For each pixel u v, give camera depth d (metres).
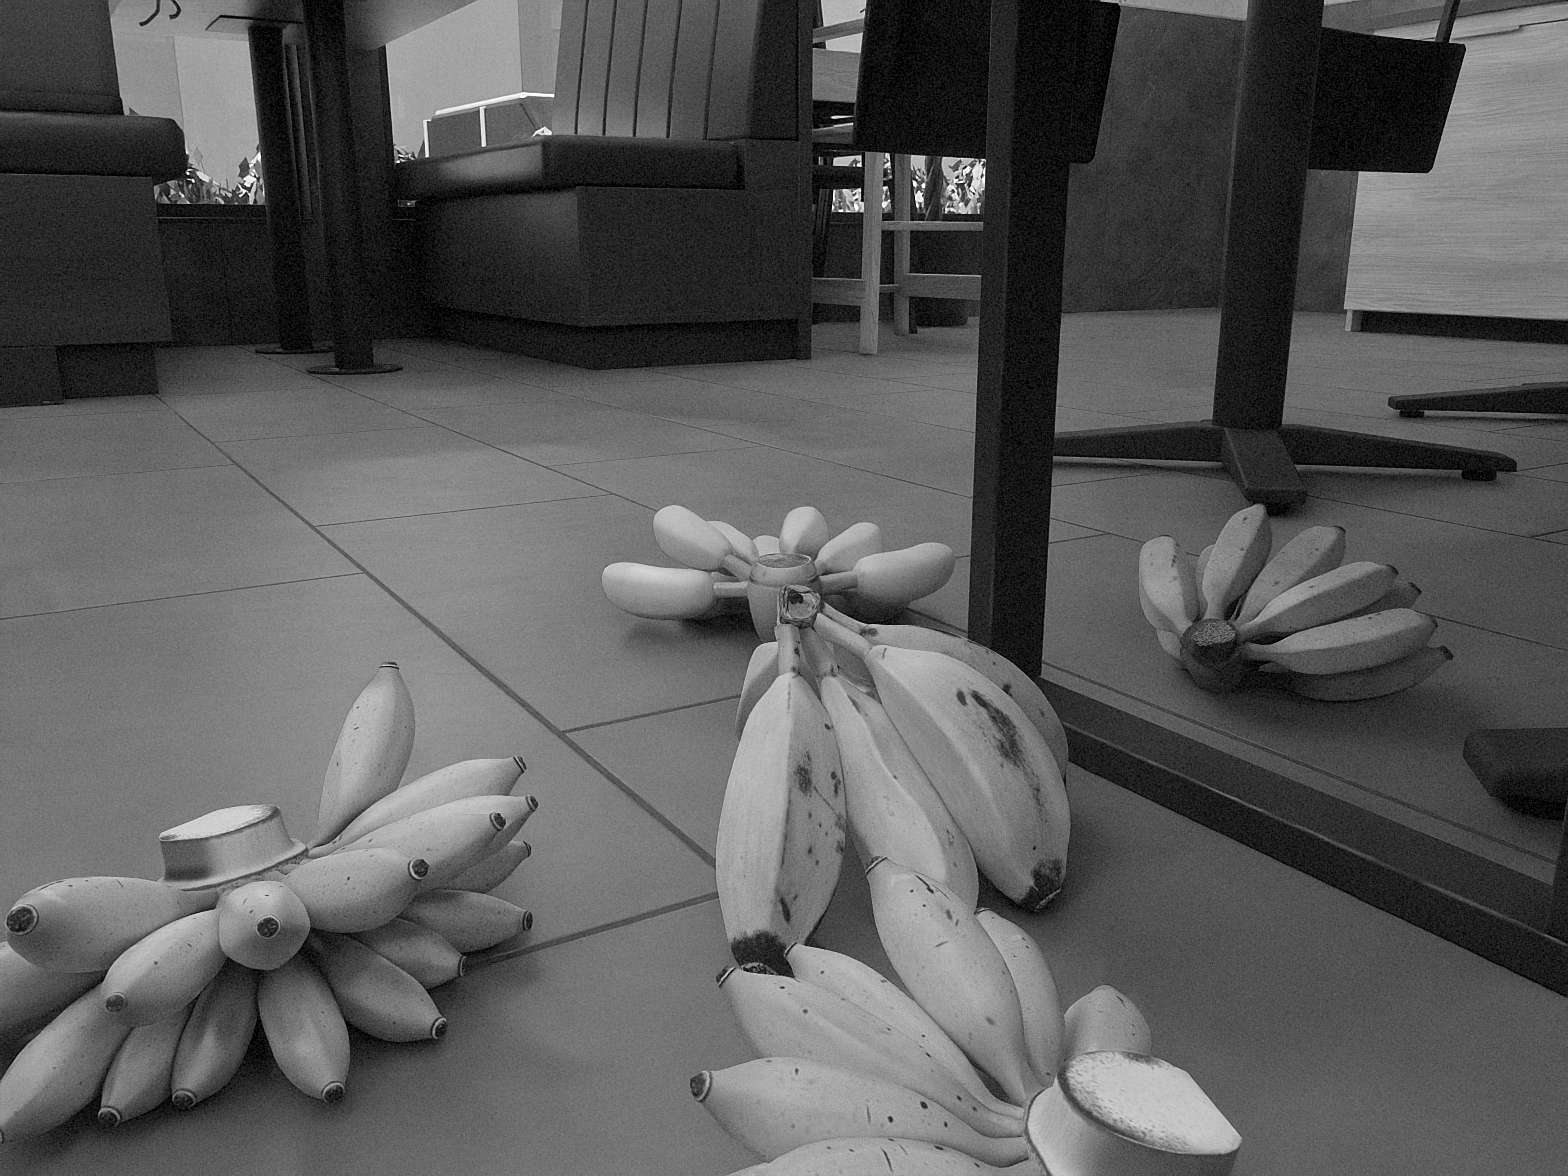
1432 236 3.494
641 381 2.436
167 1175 0.365
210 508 1.278
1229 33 4.864
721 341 2.789
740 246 2.739
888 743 0.508
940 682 0.512
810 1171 0.266
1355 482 1.410
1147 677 0.780
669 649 0.834
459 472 1.476
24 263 2.079
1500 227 3.335
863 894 0.521
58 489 1.376
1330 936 0.489
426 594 0.965
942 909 0.364
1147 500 1.313
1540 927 0.457
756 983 0.333
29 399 2.098
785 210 2.776
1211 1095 0.398
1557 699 0.742
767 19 2.655
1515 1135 0.380
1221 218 5.064
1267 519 0.786
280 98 2.945
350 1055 0.418
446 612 0.918
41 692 0.756
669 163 2.614
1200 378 2.480
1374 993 0.452
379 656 0.821
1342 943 0.484
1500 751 0.596
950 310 4.004
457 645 0.843
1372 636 0.694
